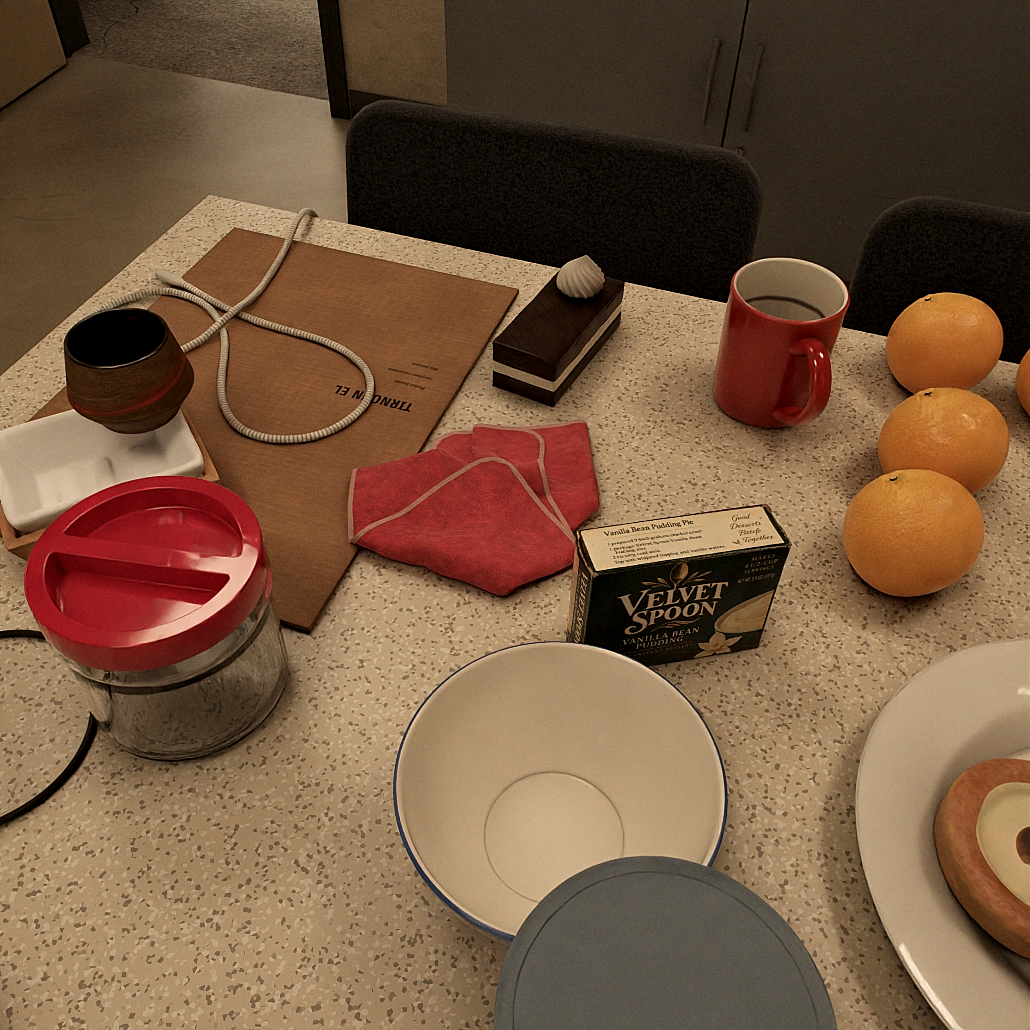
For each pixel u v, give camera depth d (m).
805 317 0.711
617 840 0.483
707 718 0.541
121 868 0.475
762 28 1.802
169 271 0.808
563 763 0.506
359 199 1.003
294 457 0.670
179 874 0.474
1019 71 1.715
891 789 0.489
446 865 0.449
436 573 0.608
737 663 0.567
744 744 0.530
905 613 0.595
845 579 0.613
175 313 0.780
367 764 0.517
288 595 0.587
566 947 0.287
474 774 0.492
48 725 0.528
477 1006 0.436
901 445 0.630
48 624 0.440
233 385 0.721
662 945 0.288
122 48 2.982
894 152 1.876
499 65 2.014
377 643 0.571
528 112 2.063
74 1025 0.427
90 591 0.470
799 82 1.845
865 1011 0.439
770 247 2.092
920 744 0.508
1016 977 0.440
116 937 0.453
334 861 0.480
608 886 0.300
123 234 2.262
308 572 0.600
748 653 0.572
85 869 0.475
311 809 0.499
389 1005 0.436
